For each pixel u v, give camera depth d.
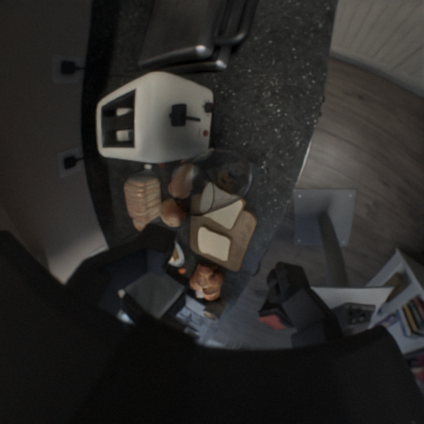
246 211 0.361
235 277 0.518
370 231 0.846
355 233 0.936
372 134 0.570
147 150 0.200
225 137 0.317
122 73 0.282
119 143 0.245
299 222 1.172
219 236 0.422
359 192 0.808
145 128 0.181
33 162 0.188
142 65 0.200
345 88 0.521
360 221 0.878
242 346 3.236
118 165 0.479
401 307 0.417
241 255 0.431
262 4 0.093
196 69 0.231
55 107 0.176
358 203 0.843
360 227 0.893
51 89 0.135
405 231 0.615
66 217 0.358
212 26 0.114
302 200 1.083
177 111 0.175
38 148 0.187
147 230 0.059
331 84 0.564
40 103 0.131
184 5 0.087
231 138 0.312
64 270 0.380
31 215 0.224
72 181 0.342
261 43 0.162
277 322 1.166
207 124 0.275
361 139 0.642
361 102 0.506
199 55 0.161
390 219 0.696
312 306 0.052
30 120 0.130
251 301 2.005
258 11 0.108
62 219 0.344
